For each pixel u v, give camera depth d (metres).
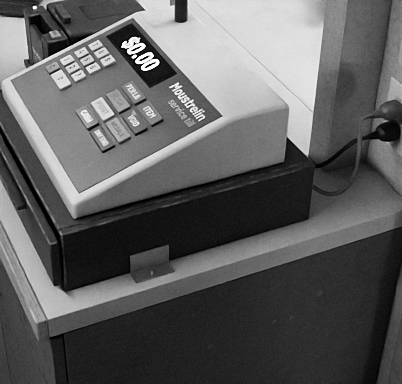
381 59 1.401
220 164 1.273
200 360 1.407
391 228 1.430
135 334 1.306
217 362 1.429
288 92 1.698
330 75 1.399
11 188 1.306
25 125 1.358
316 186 1.462
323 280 1.429
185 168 1.248
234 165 1.286
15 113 1.405
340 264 1.425
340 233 1.381
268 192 1.319
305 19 1.944
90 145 1.274
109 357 1.310
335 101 1.408
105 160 1.243
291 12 1.970
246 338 1.427
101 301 1.241
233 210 1.308
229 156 1.271
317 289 1.436
